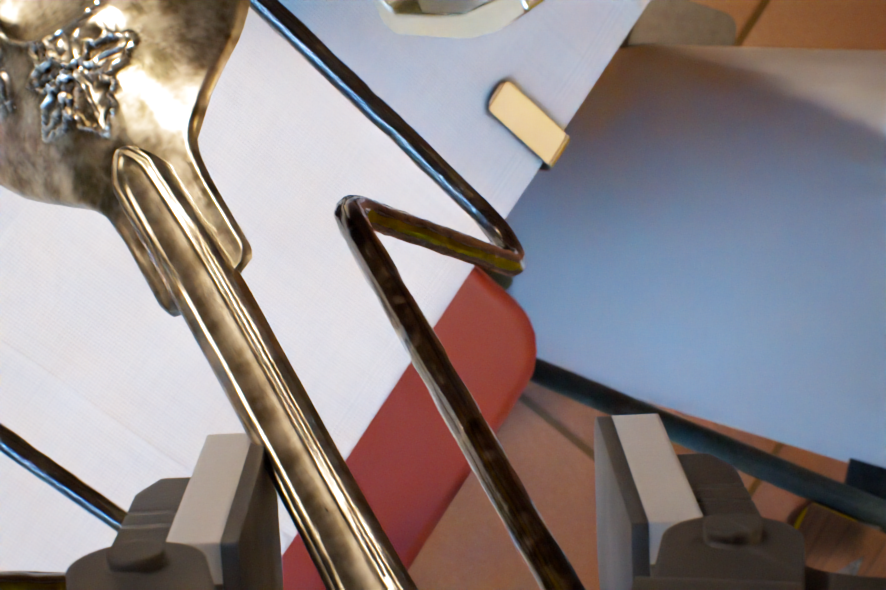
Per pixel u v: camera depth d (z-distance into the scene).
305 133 0.641
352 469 1.008
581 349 1.452
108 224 0.609
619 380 1.450
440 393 0.210
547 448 1.641
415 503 1.032
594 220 1.372
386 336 0.670
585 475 1.668
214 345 0.194
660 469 0.176
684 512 0.164
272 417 0.190
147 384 0.625
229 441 0.192
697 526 0.157
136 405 0.624
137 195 0.201
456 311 1.028
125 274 0.615
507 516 0.195
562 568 0.189
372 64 0.651
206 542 0.162
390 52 0.654
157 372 0.626
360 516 0.183
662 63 1.430
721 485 0.183
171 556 0.157
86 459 0.617
